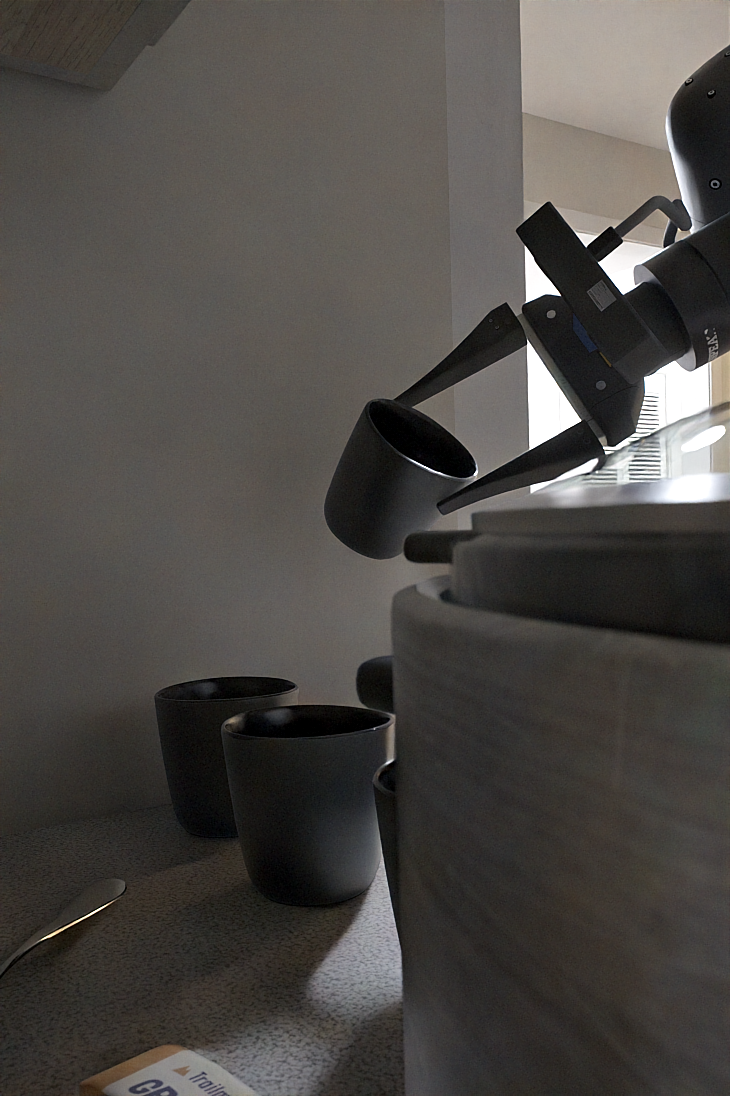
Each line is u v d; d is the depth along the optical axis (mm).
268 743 434
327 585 708
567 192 3320
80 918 429
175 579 644
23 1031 347
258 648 677
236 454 668
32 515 594
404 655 153
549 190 3275
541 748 104
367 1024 343
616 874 93
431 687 135
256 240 677
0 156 585
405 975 163
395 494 592
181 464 646
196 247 653
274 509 684
